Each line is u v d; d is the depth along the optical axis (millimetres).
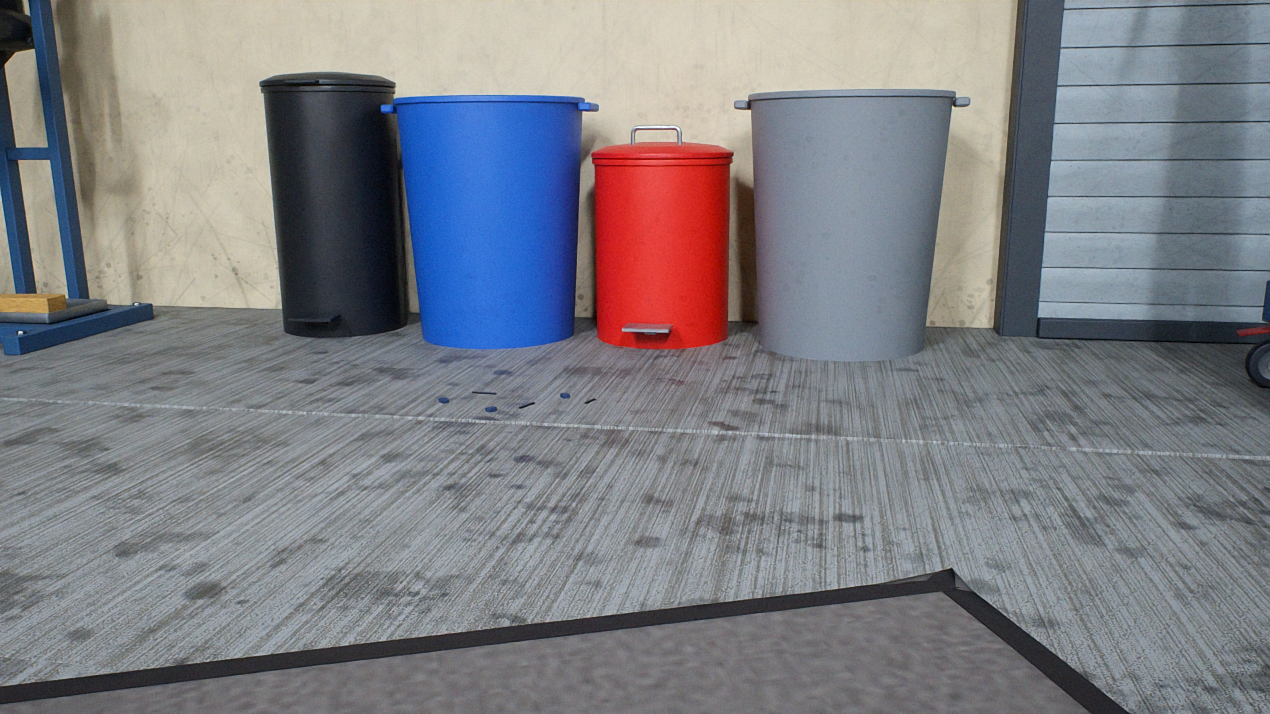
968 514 1224
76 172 2733
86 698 826
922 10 2250
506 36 2435
